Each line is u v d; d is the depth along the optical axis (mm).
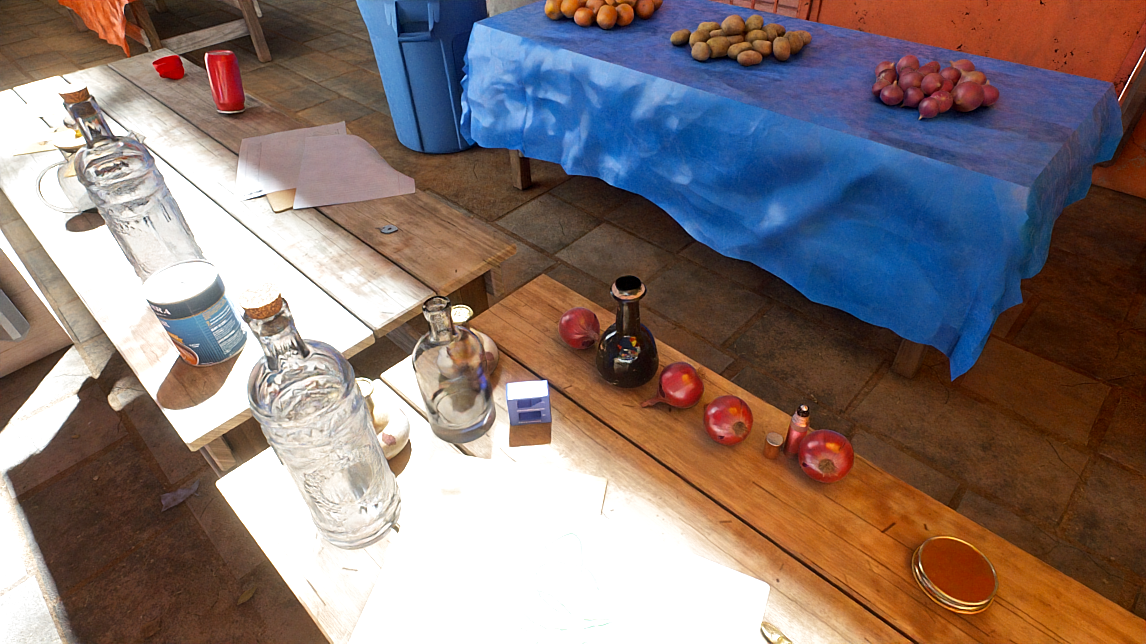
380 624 617
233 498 736
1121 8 2279
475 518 698
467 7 2602
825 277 1741
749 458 749
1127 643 582
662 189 2006
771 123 1651
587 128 2090
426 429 800
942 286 1511
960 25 2645
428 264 1012
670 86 1823
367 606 631
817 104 1669
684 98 1797
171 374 849
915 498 701
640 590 636
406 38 2510
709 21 2204
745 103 1692
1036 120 1551
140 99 1573
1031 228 1353
